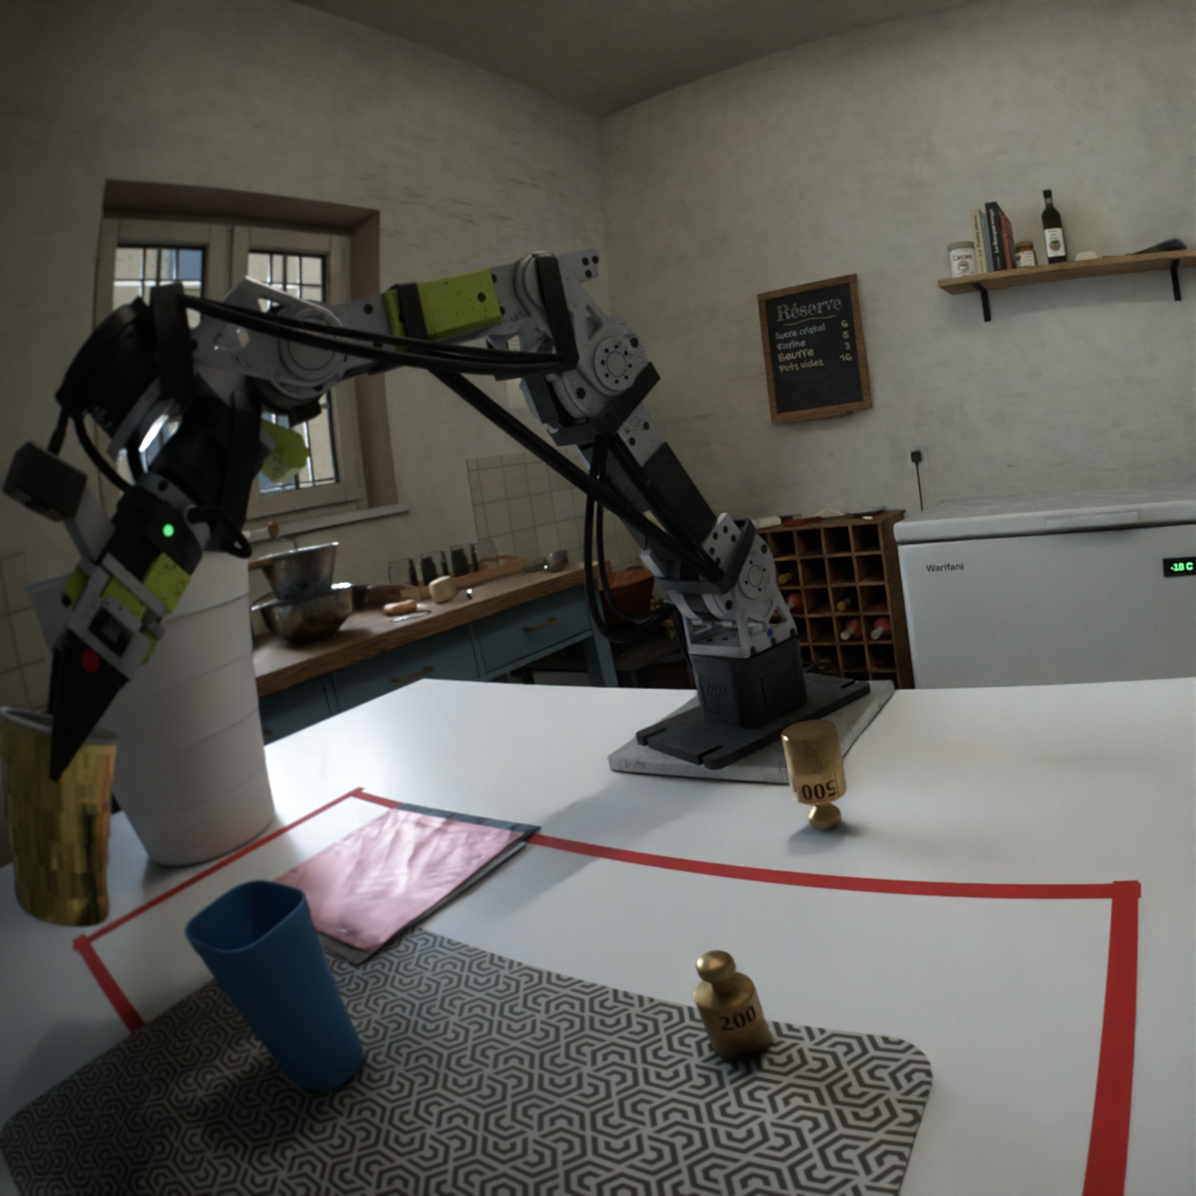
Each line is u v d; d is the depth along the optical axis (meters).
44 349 0.791
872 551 2.583
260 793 0.489
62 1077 0.124
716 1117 0.246
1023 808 0.509
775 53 2.607
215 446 0.273
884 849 0.475
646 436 0.560
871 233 2.649
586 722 0.776
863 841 0.488
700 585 0.620
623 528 3.063
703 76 2.697
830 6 2.298
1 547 0.703
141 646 0.191
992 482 2.697
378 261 1.837
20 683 0.724
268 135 1.343
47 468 0.169
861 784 0.578
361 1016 0.279
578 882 0.447
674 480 0.580
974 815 0.508
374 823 0.514
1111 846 0.441
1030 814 0.499
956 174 2.521
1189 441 2.476
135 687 0.362
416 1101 0.228
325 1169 0.168
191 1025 0.223
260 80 1.260
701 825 0.527
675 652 2.893
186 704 0.406
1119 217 2.396
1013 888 0.412
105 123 0.808
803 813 0.537
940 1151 0.227
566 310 0.471
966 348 2.634
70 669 0.158
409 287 0.369
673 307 2.930
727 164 2.752
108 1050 0.167
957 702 0.739
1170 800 0.486
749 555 0.651
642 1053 0.285
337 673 1.207
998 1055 0.279
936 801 0.536
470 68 2.081
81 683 0.163
